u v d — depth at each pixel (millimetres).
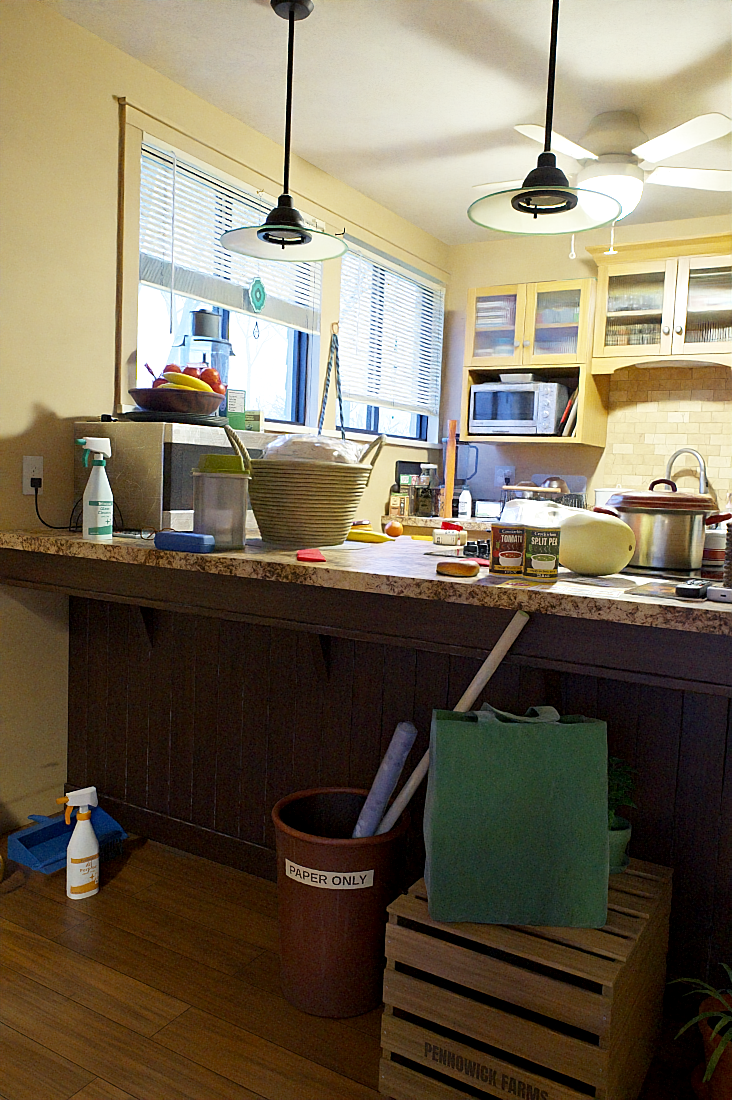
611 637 1550
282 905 1795
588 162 3083
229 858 2411
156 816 2549
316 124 3236
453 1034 1728
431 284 4649
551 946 1406
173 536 2052
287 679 2289
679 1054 1696
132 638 2578
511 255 4647
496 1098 1554
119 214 2769
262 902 2225
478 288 4286
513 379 4267
